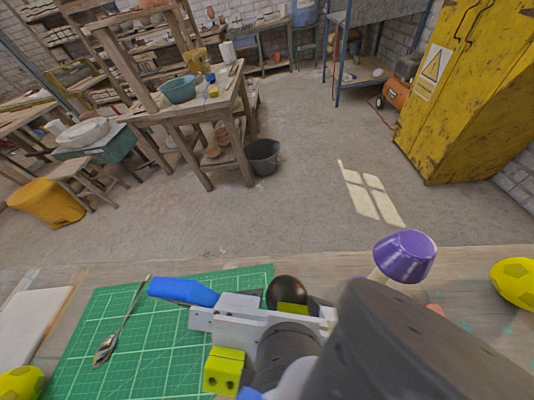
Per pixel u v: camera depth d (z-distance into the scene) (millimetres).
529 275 207
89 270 389
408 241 152
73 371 273
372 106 2161
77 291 362
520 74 791
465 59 944
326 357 61
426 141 1260
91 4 1763
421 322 58
